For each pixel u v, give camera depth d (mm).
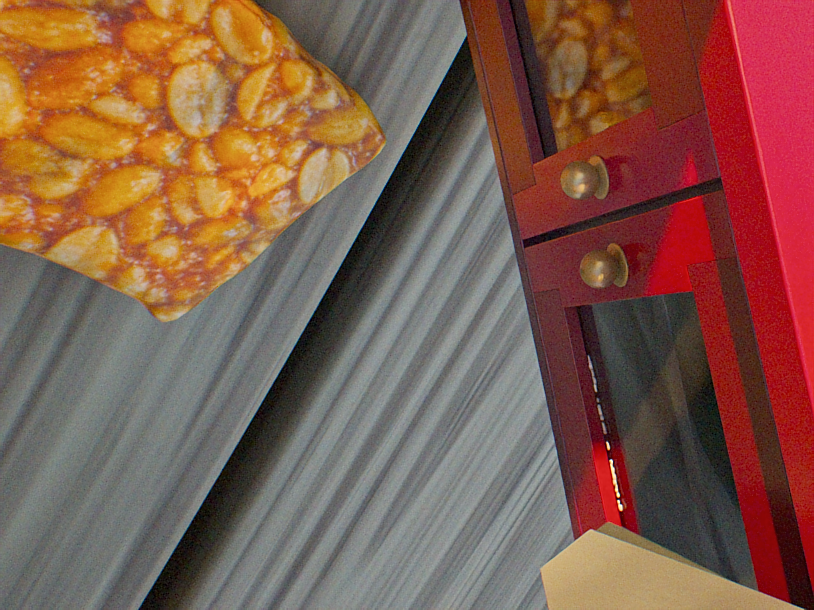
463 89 182
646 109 81
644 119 82
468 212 192
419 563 256
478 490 252
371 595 251
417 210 186
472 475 247
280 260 172
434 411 222
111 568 193
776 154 67
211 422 185
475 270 203
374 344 198
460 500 250
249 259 151
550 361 110
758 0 67
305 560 227
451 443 233
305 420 201
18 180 125
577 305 101
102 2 118
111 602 198
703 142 75
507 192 112
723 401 79
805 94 69
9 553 177
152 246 140
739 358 76
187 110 131
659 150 81
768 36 67
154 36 124
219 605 218
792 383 67
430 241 190
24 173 125
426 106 171
